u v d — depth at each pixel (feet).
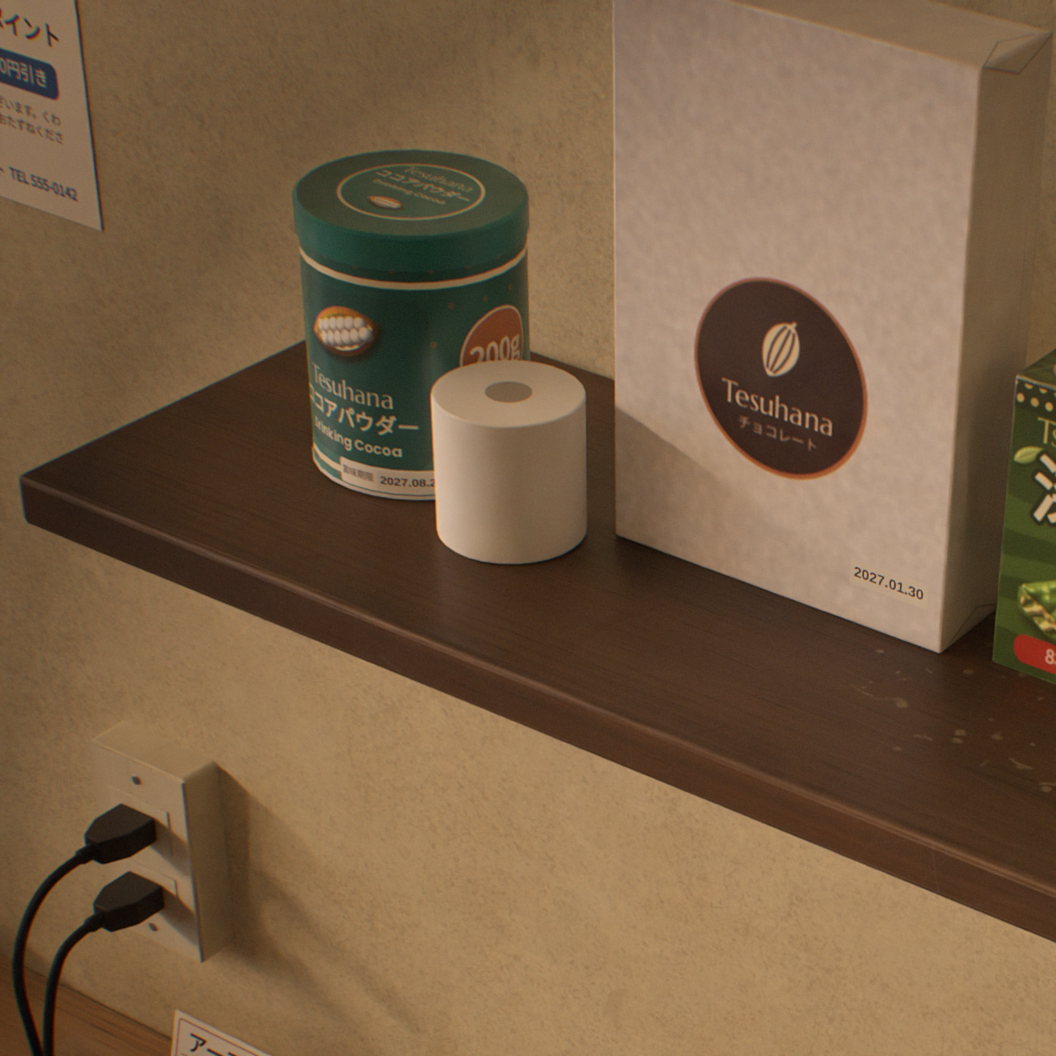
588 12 3.737
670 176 3.303
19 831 5.342
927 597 3.380
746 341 3.355
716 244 3.313
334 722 4.692
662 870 4.422
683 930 4.460
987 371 3.265
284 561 3.512
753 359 3.361
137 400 4.589
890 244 3.177
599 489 3.718
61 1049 5.322
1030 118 3.142
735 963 4.429
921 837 3.091
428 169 3.645
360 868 4.833
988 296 3.203
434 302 3.516
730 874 4.343
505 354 3.621
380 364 3.558
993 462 3.359
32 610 5.002
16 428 4.791
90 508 3.612
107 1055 5.315
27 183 4.488
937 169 3.097
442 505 3.538
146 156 4.317
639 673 3.338
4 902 5.482
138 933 5.136
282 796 4.859
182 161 4.280
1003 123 3.093
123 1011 5.432
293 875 4.945
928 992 4.226
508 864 4.617
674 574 3.540
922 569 3.365
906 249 3.168
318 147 4.114
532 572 3.524
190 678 4.847
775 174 3.220
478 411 3.457
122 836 4.887
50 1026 4.922
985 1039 4.207
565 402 3.491
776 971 4.386
